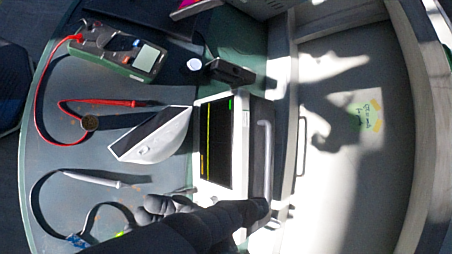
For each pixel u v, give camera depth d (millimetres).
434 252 65
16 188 515
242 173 274
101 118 274
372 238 290
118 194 286
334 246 350
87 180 244
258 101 311
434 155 91
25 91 442
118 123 294
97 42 231
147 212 102
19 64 407
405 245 128
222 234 66
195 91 398
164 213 100
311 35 462
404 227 202
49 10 571
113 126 288
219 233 65
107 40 235
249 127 287
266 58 565
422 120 157
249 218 83
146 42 291
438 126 88
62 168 225
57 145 221
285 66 500
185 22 360
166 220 58
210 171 325
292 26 524
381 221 288
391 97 318
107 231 261
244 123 278
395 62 309
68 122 236
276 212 449
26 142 185
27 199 175
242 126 275
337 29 407
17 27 464
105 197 270
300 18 534
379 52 339
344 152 392
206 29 415
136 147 240
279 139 478
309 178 451
